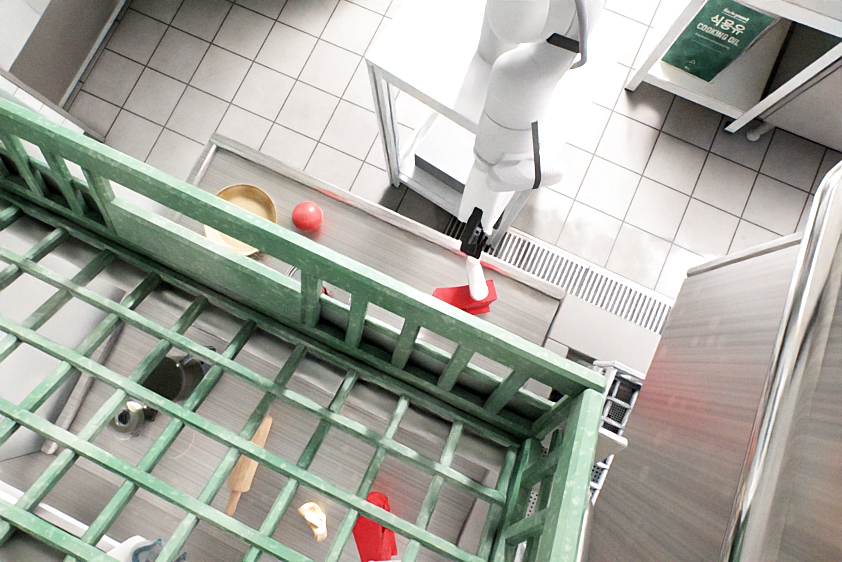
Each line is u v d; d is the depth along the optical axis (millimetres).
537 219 1839
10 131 291
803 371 278
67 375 293
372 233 964
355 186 1875
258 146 1908
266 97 1935
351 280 265
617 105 1893
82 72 1959
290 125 1916
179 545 252
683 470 361
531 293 940
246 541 257
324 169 1888
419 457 299
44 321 310
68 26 1824
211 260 310
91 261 335
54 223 346
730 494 304
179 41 1979
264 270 305
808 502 250
